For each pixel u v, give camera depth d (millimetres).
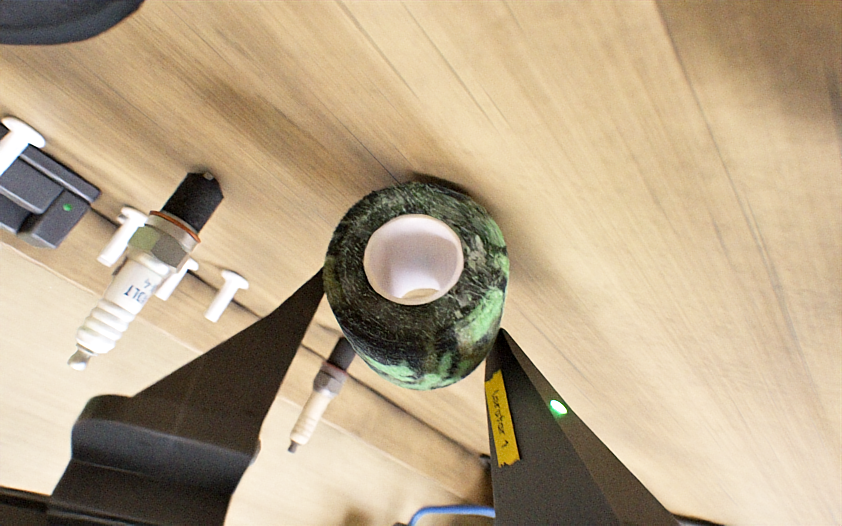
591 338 202
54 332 447
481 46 102
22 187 331
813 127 86
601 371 229
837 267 111
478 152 132
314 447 625
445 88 117
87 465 93
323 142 163
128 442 88
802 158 92
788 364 154
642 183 115
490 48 101
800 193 98
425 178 155
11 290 426
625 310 170
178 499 96
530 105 110
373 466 686
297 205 220
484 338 145
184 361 520
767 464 237
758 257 119
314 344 540
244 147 193
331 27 116
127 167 285
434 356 135
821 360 144
